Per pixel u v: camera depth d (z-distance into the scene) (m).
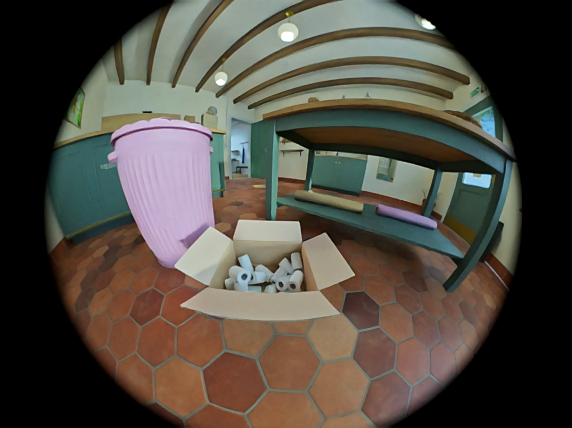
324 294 0.382
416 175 1.584
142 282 0.277
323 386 0.107
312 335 0.246
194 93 1.728
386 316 0.255
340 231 0.844
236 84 1.910
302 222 0.959
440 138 0.179
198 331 0.212
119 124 0.308
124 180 0.201
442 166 0.448
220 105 2.417
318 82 1.786
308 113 0.461
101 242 0.314
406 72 0.631
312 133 0.804
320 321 0.287
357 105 0.319
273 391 0.101
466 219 0.553
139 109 0.943
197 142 0.348
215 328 0.237
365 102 0.292
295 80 1.832
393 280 0.396
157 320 0.185
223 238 0.416
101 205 0.358
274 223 0.522
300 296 0.235
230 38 0.619
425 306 0.221
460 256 0.205
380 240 0.728
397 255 0.557
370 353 0.160
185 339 0.175
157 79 0.852
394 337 0.177
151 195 0.266
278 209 1.218
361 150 0.884
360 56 0.787
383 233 0.469
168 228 0.340
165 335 0.157
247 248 0.466
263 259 0.496
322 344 0.218
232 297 0.212
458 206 0.738
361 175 2.003
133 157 0.188
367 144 0.800
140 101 0.868
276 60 1.232
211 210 0.558
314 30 0.526
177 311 0.245
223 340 0.211
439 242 0.342
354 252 0.614
